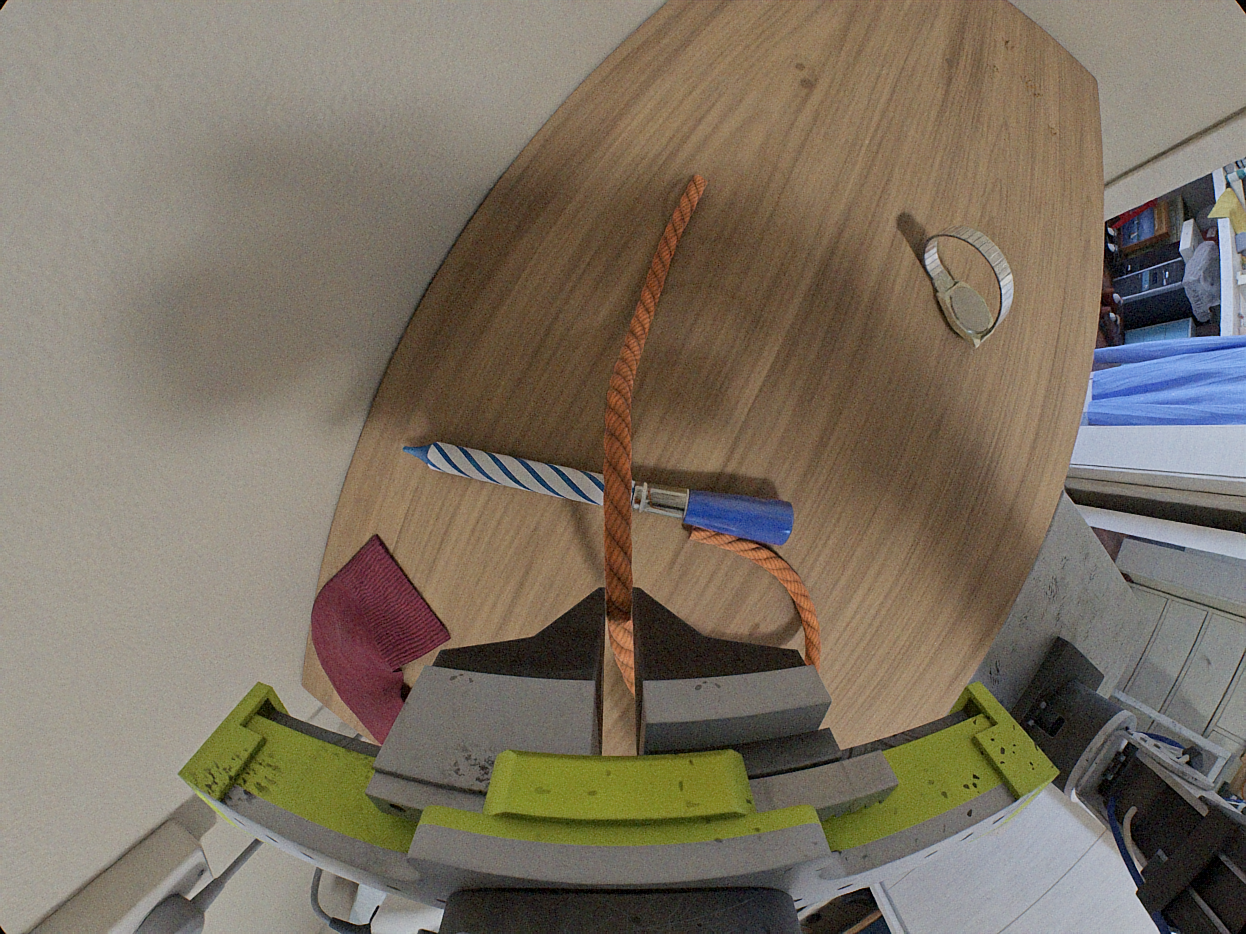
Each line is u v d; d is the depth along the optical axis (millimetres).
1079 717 147
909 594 187
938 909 494
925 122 162
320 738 59
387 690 199
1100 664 193
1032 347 170
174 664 96
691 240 180
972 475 180
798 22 159
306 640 215
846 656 192
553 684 70
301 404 144
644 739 64
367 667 203
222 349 90
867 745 62
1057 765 143
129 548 70
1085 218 153
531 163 181
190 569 102
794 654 79
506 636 200
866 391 181
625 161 178
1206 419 375
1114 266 851
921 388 179
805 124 170
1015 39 136
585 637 93
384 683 203
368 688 206
